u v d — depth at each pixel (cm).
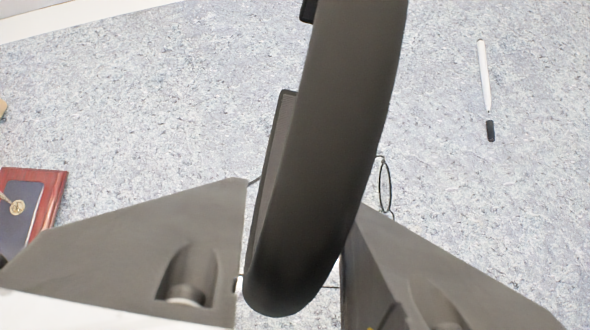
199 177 47.1
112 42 55.0
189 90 51.8
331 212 8.3
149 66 53.3
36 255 6.1
